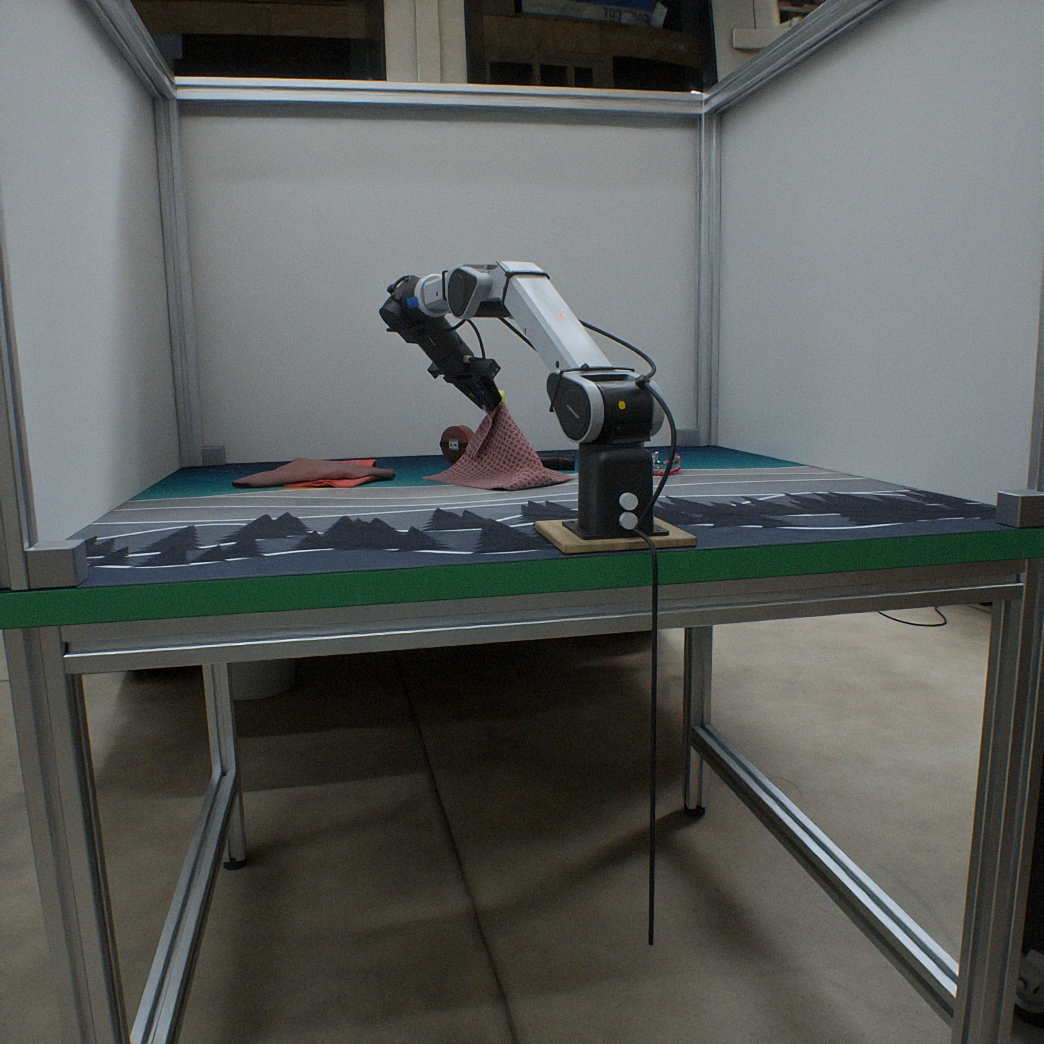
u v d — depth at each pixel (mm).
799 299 1512
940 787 2109
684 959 1523
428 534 968
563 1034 1355
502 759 2328
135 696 2824
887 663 2982
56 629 772
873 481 1306
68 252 1041
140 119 1462
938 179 1138
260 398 1735
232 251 1679
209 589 781
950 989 1112
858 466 1364
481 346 1318
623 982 1470
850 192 1339
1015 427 1031
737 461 1595
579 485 911
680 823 1982
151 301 1494
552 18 3749
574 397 877
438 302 1181
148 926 1639
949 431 1149
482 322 1790
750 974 1480
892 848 1851
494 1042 1342
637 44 3063
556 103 1705
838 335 1398
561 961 1527
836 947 1541
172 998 1129
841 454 1410
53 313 977
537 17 3869
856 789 2114
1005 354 1040
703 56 2052
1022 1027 1331
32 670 782
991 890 1024
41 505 910
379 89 1643
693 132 1804
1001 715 1012
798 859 1496
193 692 2853
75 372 1049
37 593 754
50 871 807
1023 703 979
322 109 1666
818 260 1443
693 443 1878
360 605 810
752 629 3399
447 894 1732
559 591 843
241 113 1640
